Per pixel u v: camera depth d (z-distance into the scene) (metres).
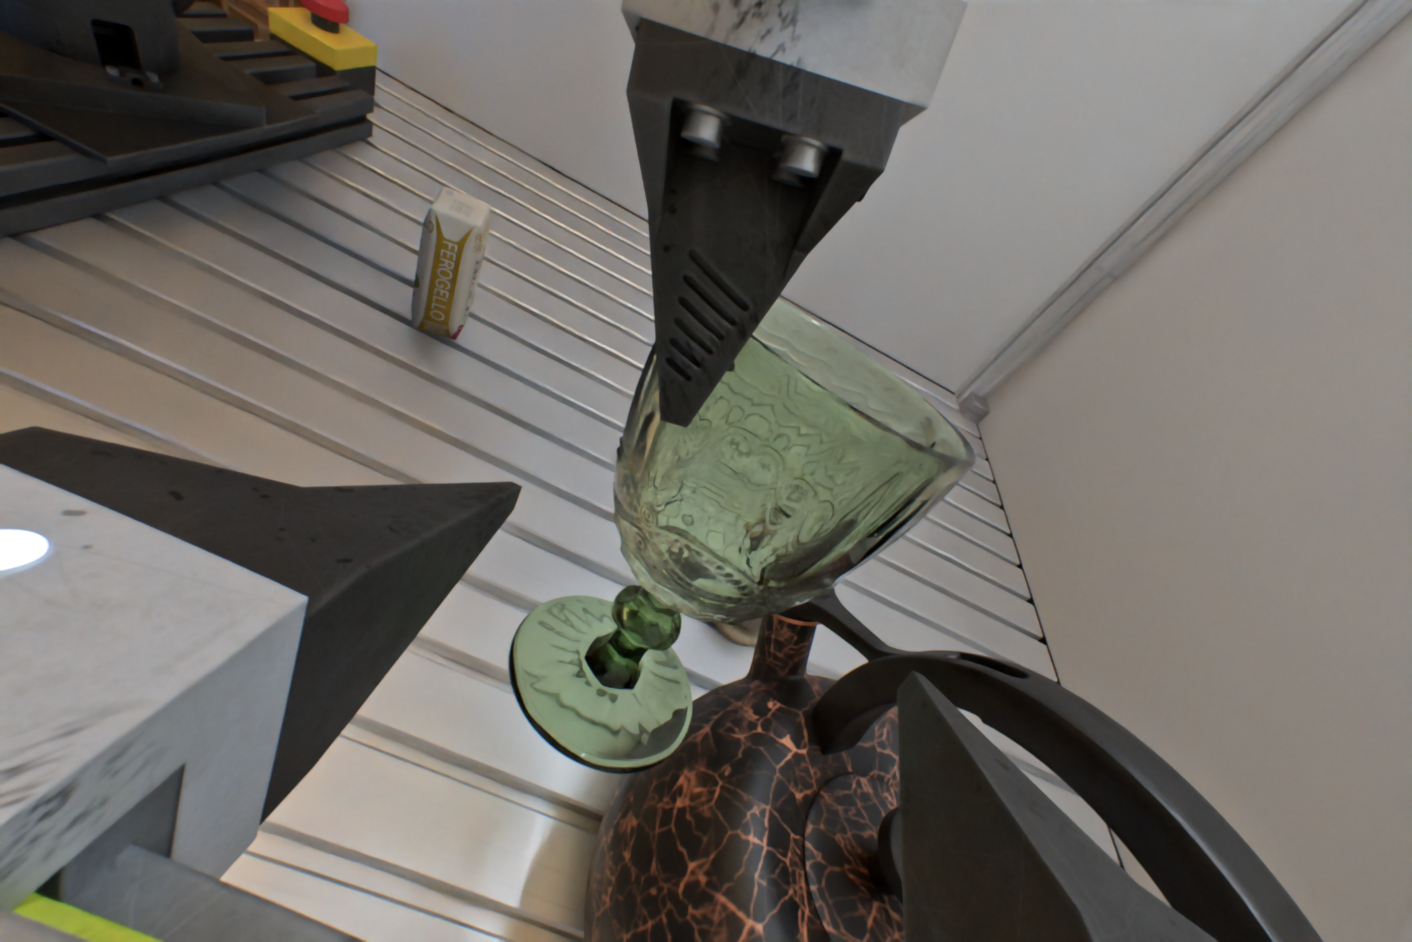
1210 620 0.423
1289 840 0.339
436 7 0.676
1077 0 0.569
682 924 0.177
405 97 0.709
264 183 0.488
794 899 0.182
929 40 0.070
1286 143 0.565
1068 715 0.149
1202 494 0.471
